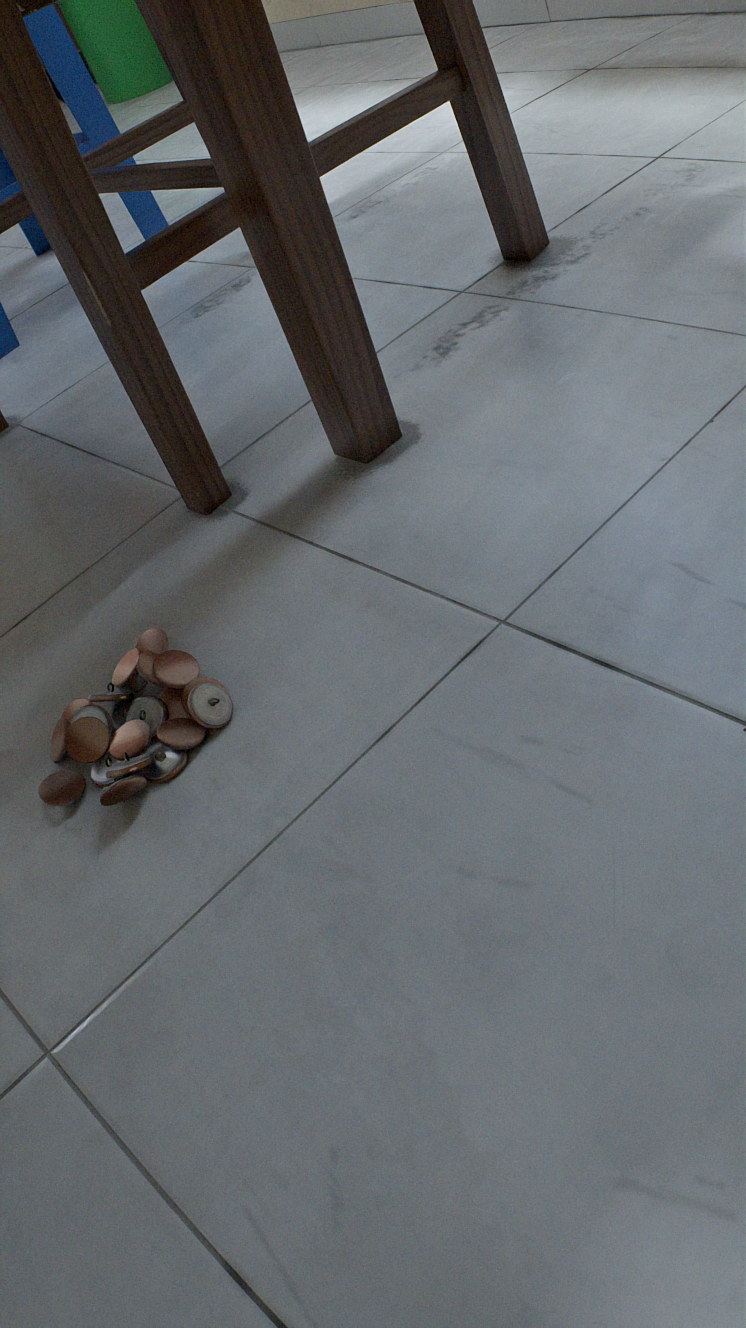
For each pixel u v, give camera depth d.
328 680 0.605
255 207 0.646
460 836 0.495
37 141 0.595
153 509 0.814
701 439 0.672
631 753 0.502
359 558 0.684
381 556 0.678
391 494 0.729
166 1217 0.392
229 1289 0.364
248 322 1.044
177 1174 0.406
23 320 1.294
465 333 0.882
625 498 0.649
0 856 0.576
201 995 0.469
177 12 0.563
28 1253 0.394
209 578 0.719
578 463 0.692
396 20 1.996
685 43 1.418
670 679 0.529
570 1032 0.406
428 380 0.837
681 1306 0.317
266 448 0.832
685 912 0.430
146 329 0.694
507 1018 0.419
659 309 0.819
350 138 0.776
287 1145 0.403
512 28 1.793
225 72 0.580
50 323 1.247
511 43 1.694
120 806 0.578
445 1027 0.424
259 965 0.473
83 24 2.293
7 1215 0.409
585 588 0.599
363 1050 0.426
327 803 0.535
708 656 0.532
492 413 0.771
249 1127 0.414
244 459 0.829
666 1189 0.349
